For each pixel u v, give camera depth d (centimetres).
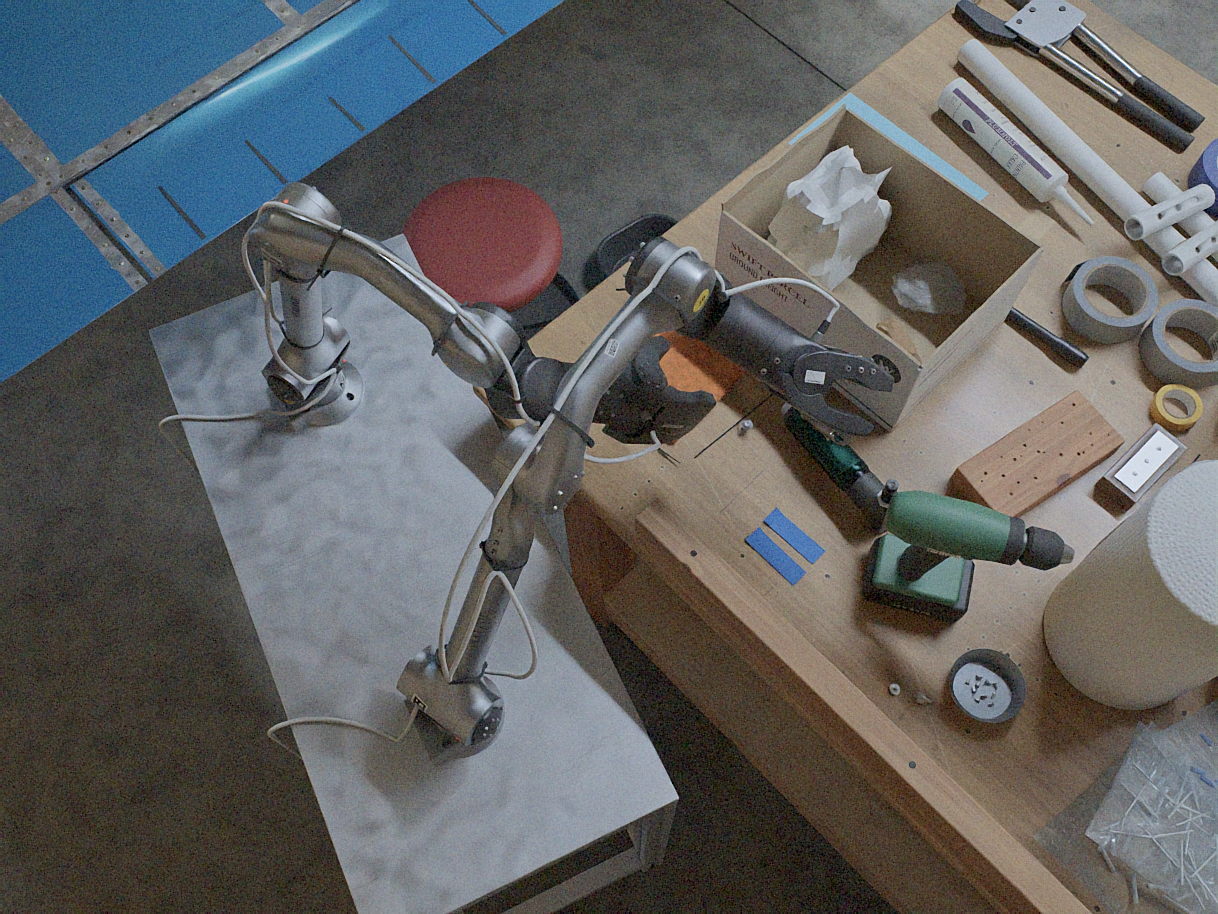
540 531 151.5
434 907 132.2
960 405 149.3
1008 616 137.5
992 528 118.4
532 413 119.9
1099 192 161.2
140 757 220.2
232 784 218.1
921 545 120.9
